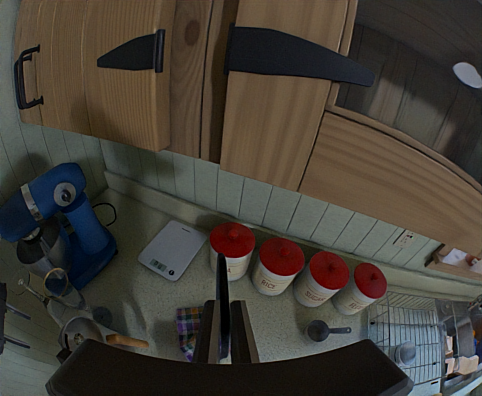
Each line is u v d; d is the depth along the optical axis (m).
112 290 0.445
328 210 0.511
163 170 0.635
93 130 0.149
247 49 0.076
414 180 0.084
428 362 0.255
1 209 0.185
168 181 0.658
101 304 0.398
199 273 0.562
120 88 0.112
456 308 0.410
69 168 0.360
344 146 0.092
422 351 0.312
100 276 0.467
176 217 0.735
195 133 0.140
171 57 0.107
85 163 0.634
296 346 0.405
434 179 0.077
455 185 0.071
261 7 0.061
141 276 0.511
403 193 0.092
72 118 0.151
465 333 0.300
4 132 0.218
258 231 0.622
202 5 0.078
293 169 0.110
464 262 0.382
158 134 0.130
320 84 0.078
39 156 0.397
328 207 0.505
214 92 0.116
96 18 0.073
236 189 0.577
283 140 0.102
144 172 0.677
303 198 0.517
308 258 0.624
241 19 0.067
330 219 0.526
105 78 0.109
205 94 0.118
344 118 0.084
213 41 0.094
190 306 0.470
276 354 0.385
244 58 0.080
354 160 0.094
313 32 0.062
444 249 0.400
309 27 0.061
